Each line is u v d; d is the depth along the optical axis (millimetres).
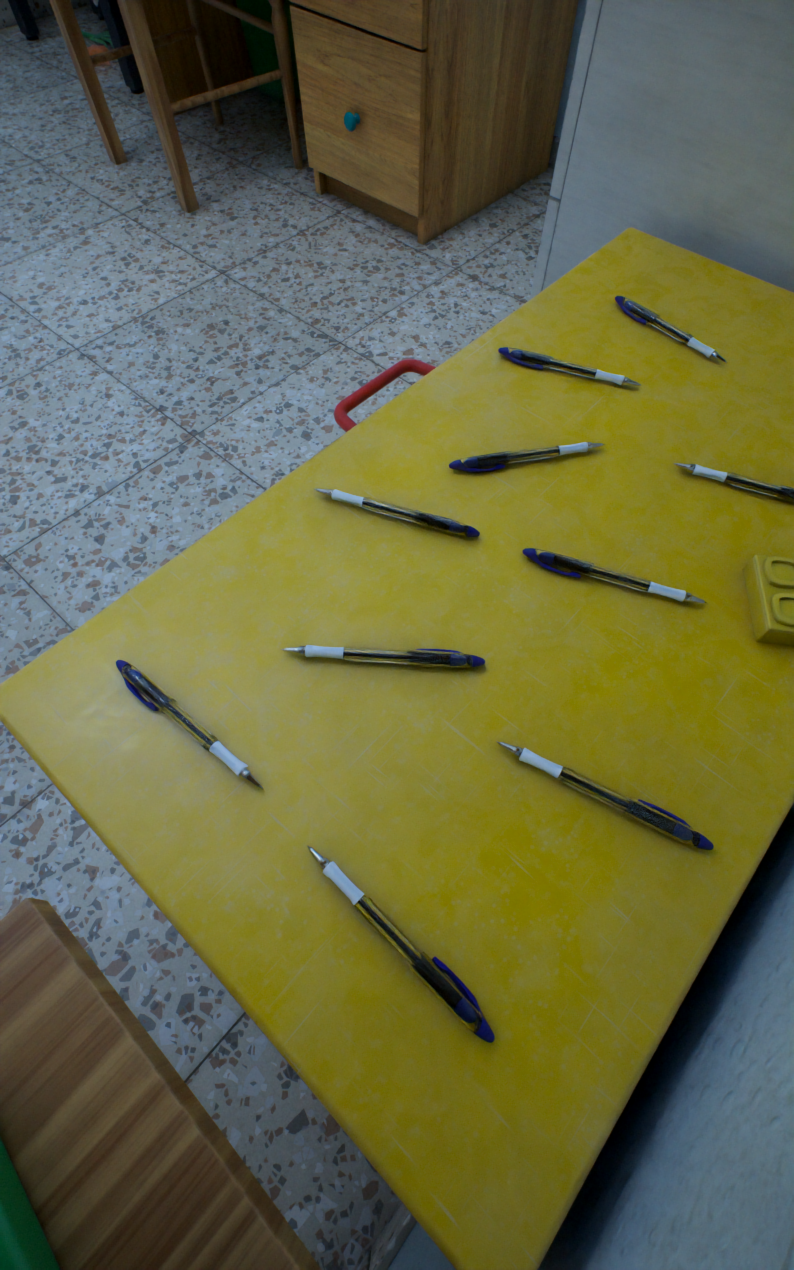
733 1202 228
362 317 1342
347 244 1495
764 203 622
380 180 1436
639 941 319
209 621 417
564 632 415
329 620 418
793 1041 258
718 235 667
